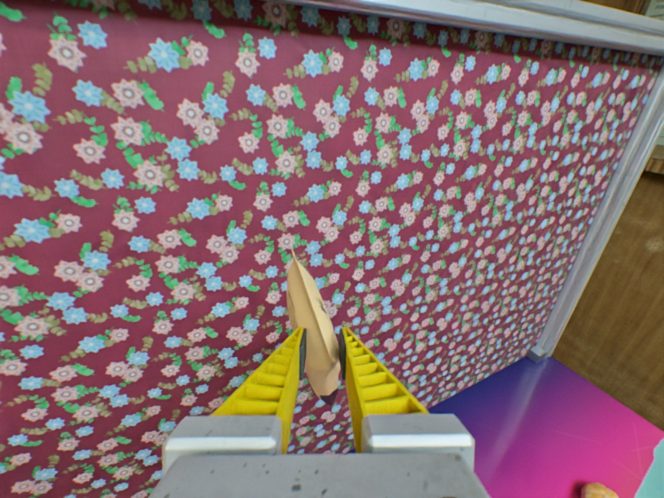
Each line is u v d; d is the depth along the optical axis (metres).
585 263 0.635
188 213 0.253
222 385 0.352
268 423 0.078
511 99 0.364
